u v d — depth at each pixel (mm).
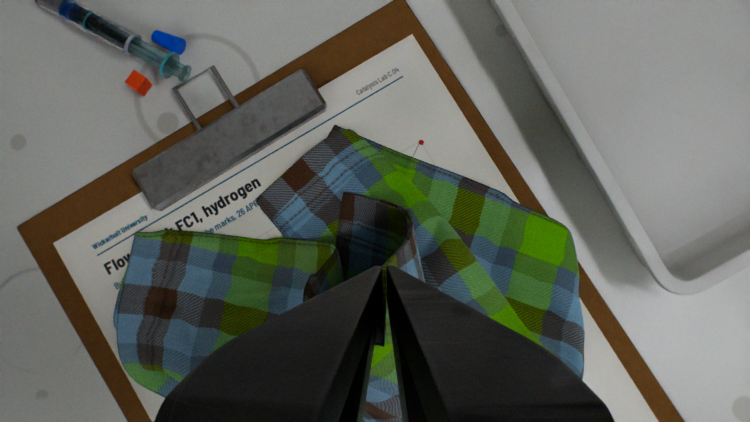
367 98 305
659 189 303
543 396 74
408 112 305
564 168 306
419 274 186
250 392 75
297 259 292
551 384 77
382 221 270
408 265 168
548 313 284
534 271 290
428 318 104
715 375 296
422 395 92
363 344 114
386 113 304
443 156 302
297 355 87
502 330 97
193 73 311
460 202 297
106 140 307
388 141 303
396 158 300
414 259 182
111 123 308
